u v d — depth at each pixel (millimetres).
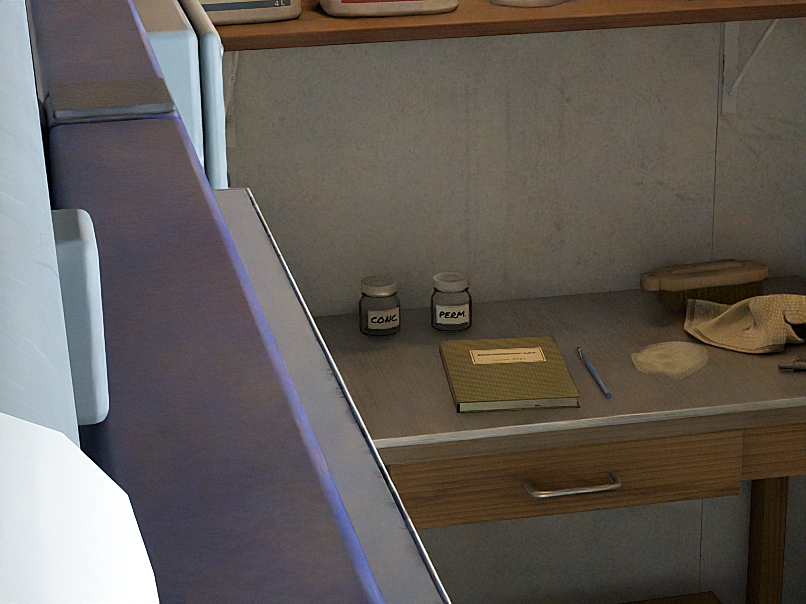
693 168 2753
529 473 2365
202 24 1009
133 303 404
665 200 2760
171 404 350
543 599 2935
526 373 2442
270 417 344
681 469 2407
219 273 421
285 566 289
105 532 191
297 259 2674
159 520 305
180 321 393
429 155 2664
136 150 523
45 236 309
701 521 2949
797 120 2762
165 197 479
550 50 2651
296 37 2332
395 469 2325
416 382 2462
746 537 2974
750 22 2699
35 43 680
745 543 2978
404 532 373
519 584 2918
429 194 2683
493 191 2701
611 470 2387
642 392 2417
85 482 198
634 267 2785
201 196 479
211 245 441
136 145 528
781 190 2793
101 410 340
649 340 2592
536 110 2675
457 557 2880
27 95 400
